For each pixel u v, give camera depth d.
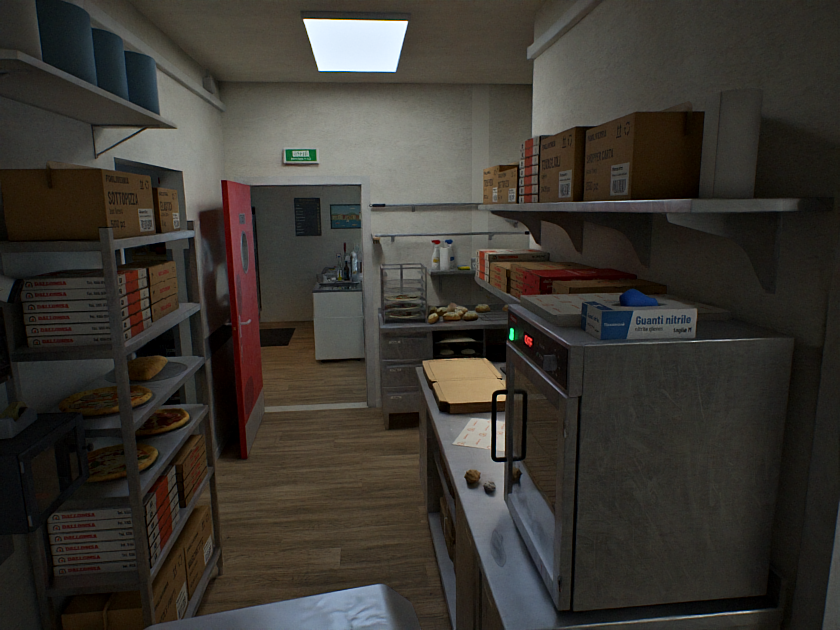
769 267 1.379
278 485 3.860
